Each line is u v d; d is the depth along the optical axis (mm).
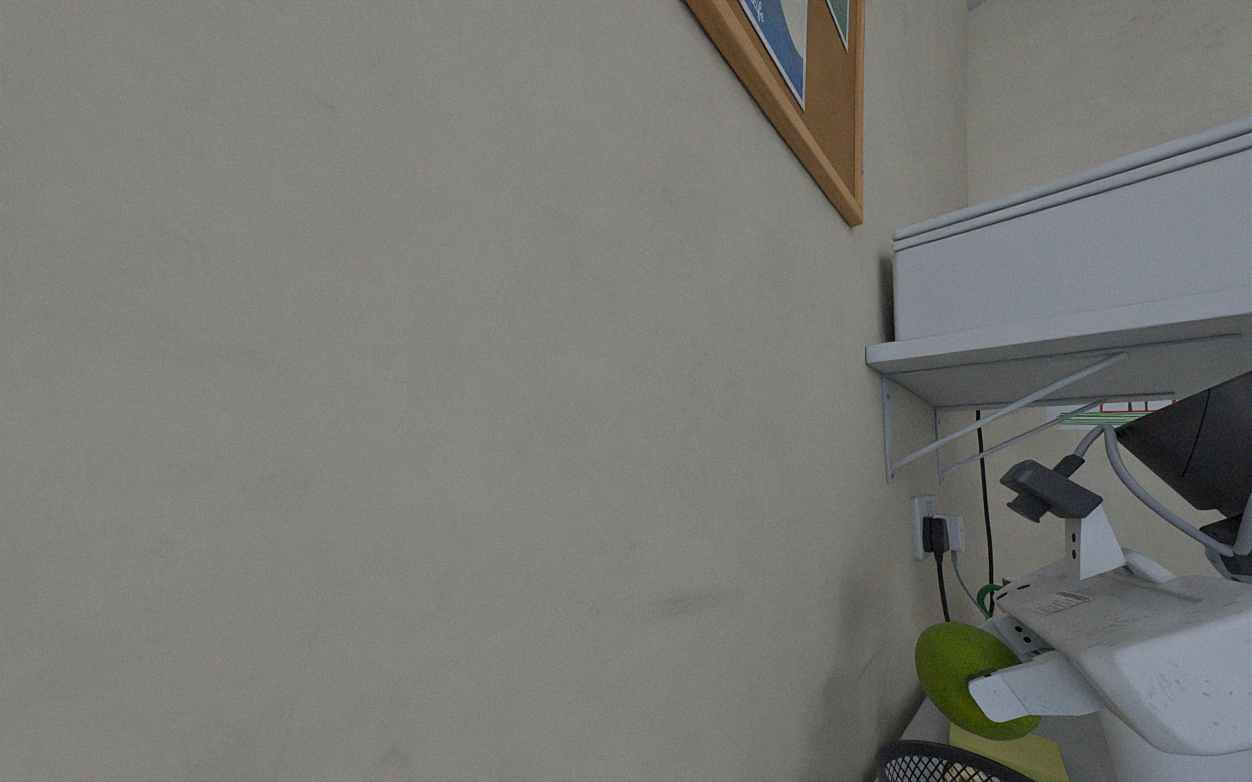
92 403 106
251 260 126
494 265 180
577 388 208
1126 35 1236
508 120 190
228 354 121
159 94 118
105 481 107
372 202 149
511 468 179
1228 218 440
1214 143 455
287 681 127
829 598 418
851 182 518
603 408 219
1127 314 426
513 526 178
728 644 288
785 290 392
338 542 136
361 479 141
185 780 114
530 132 198
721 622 284
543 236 199
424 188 162
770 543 341
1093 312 439
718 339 304
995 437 1280
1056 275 500
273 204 131
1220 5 1153
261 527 124
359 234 145
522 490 182
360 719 138
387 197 152
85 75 110
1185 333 436
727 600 291
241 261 125
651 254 255
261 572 123
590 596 206
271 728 124
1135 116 1202
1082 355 492
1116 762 391
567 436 201
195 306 118
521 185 192
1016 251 522
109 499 107
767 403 354
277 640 125
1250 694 195
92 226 108
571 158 214
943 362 541
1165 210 461
